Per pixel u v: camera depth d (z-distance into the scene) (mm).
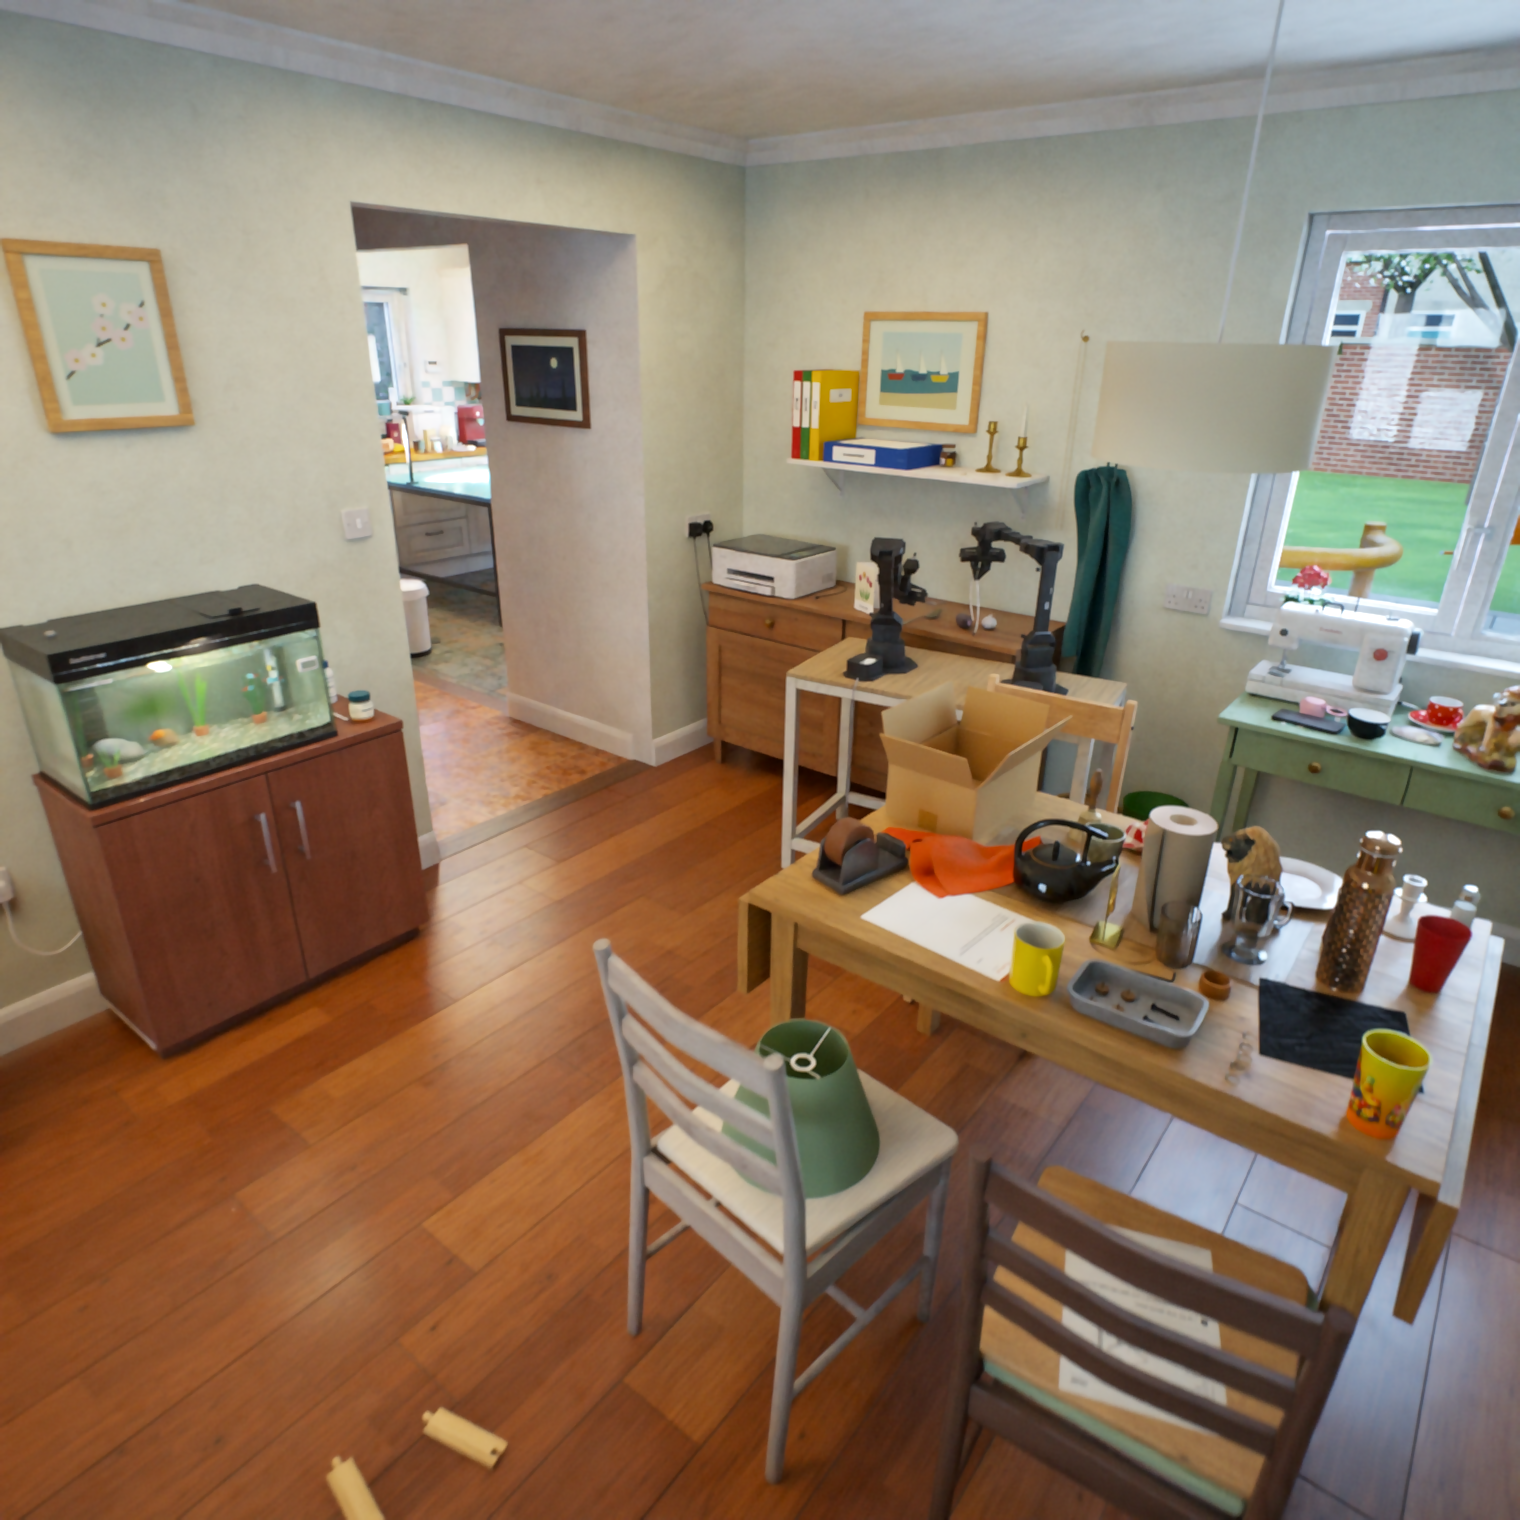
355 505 2936
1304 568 3072
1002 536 3079
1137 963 1715
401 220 4233
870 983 2898
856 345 3772
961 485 3684
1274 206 2833
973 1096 2475
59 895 2575
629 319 3633
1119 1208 1583
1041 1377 1323
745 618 3965
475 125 2924
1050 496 3491
